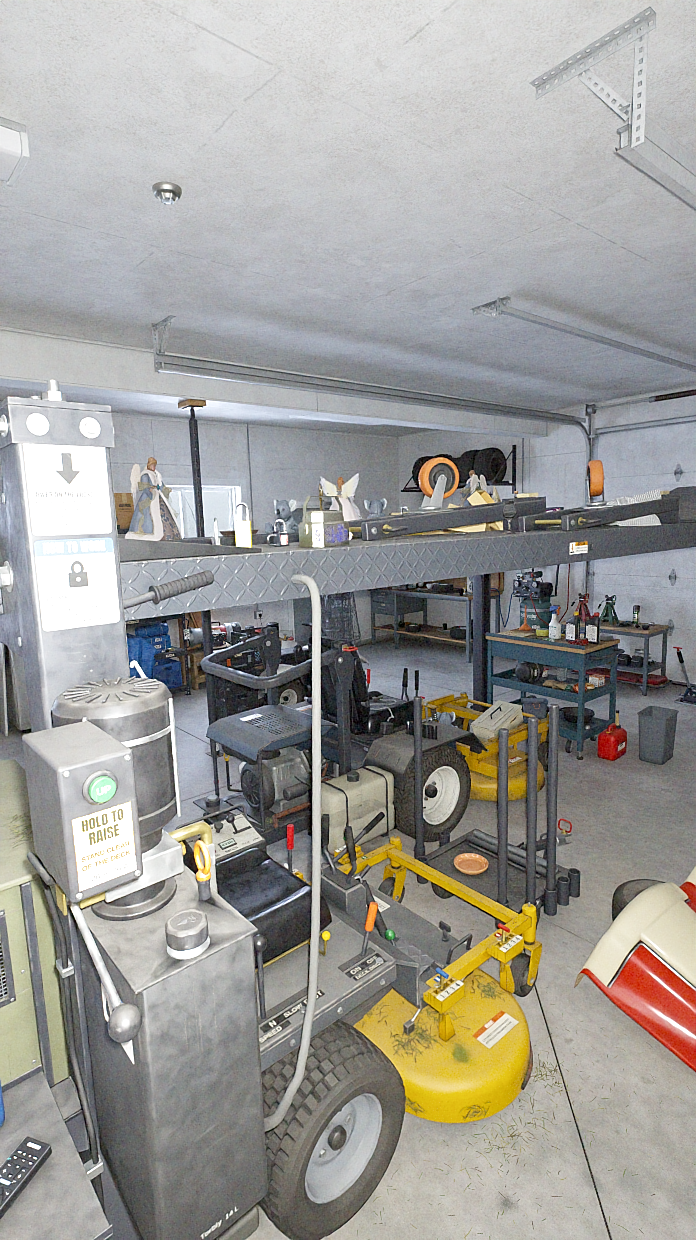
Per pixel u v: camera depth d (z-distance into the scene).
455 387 5.924
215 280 3.126
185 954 0.780
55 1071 1.283
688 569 6.391
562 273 3.184
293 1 1.463
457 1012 2.142
